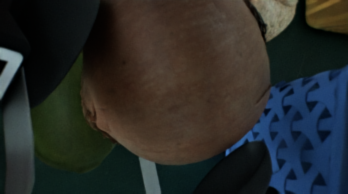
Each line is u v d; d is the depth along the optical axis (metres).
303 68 0.295
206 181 0.123
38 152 0.157
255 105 0.088
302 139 0.172
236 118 0.084
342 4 0.320
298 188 0.166
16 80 0.055
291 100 0.187
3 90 0.051
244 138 0.230
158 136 0.082
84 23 0.066
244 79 0.081
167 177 0.228
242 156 0.119
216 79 0.076
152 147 0.087
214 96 0.077
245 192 0.086
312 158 0.161
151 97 0.076
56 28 0.064
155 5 0.076
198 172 0.239
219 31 0.077
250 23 0.086
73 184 0.200
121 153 0.215
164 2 0.076
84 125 0.150
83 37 0.066
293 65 0.290
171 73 0.074
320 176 0.284
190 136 0.082
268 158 0.095
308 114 0.172
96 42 0.082
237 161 0.121
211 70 0.075
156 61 0.074
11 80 0.051
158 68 0.074
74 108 0.147
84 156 0.156
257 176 0.088
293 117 0.182
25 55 0.050
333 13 0.314
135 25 0.075
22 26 0.065
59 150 0.151
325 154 0.153
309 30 0.302
